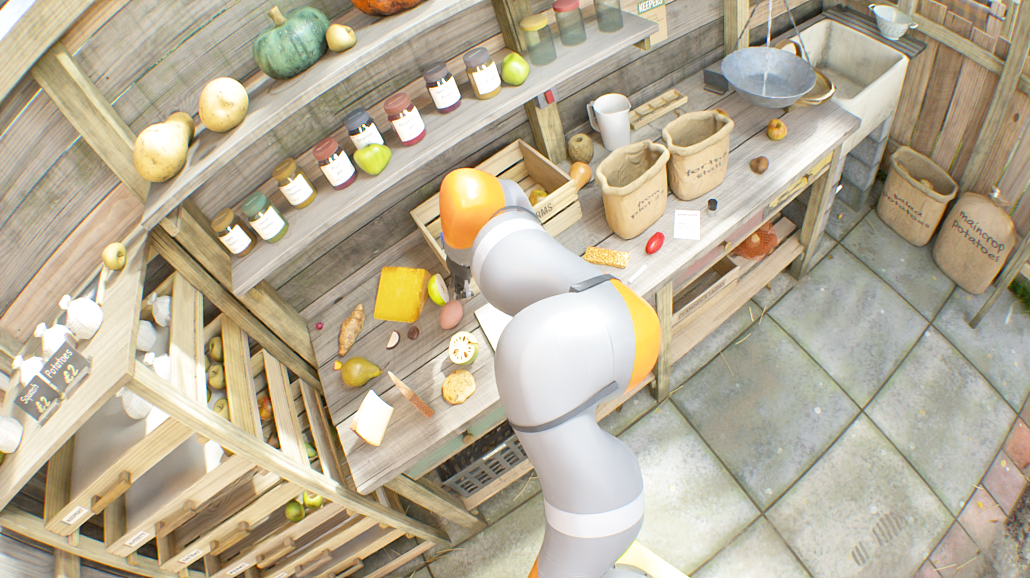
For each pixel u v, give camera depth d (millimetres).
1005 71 1013
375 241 1419
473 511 1607
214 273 1112
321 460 1255
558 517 549
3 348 834
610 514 522
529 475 1825
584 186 1400
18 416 683
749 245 1725
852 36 1506
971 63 1188
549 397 497
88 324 681
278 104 739
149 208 716
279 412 1170
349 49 777
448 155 1358
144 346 963
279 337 1447
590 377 503
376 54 751
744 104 1402
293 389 1466
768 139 1283
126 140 797
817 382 1635
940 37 1247
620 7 1290
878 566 1185
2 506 562
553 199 1208
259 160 1073
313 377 1463
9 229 757
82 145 784
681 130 1175
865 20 1511
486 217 802
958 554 1062
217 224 949
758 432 1622
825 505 1381
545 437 509
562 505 539
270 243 1017
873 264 1804
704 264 1297
